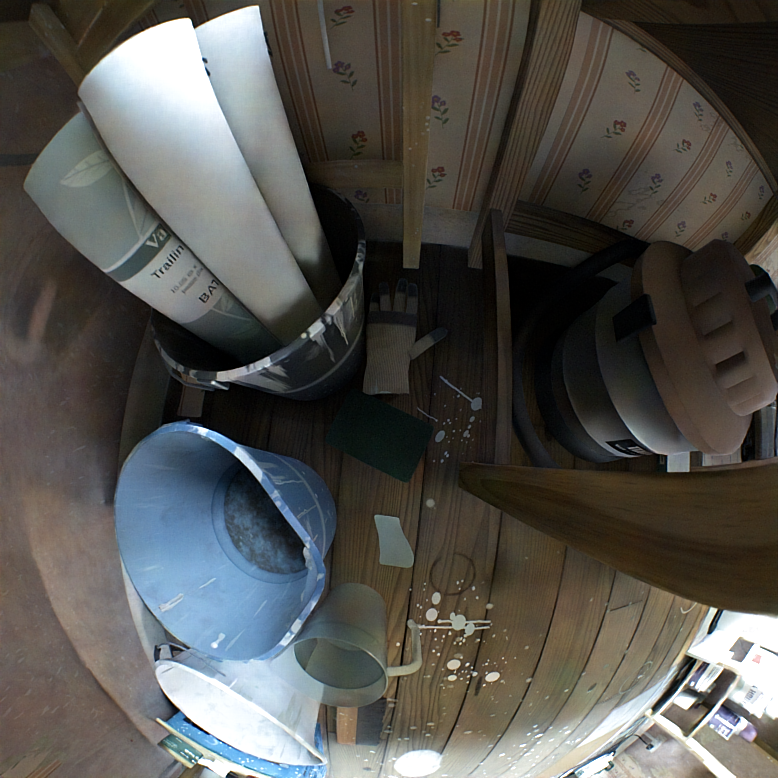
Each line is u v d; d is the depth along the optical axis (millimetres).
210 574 323
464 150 340
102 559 279
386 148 351
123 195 90
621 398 287
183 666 172
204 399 497
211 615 252
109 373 349
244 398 496
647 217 347
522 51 131
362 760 293
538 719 325
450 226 507
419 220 413
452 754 301
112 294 323
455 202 455
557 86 149
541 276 547
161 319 265
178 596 241
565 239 433
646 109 122
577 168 315
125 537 218
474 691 368
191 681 225
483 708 353
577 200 381
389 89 241
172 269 169
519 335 480
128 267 135
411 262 528
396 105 270
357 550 440
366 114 287
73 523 227
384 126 309
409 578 429
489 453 324
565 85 168
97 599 216
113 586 283
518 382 464
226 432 483
